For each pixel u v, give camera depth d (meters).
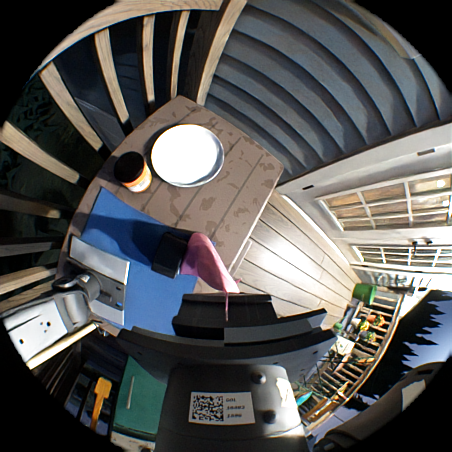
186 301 0.068
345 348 1.122
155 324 0.255
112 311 0.211
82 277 0.158
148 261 0.267
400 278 0.834
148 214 0.274
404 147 0.210
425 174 0.188
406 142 0.189
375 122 0.248
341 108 0.305
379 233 0.707
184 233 0.300
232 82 0.414
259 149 0.386
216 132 0.340
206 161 0.320
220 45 0.226
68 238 0.184
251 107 0.517
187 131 0.304
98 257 0.214
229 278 0.188
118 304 0.213
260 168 0.382
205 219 0.320
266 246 0.999
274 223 1.034
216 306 0.067
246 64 0.314
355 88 0.199
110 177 0.239
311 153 0.591
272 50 0.221
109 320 0.207
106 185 0.235
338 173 0.575
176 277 0.288
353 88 0.204
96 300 0.197
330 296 1.310
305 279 1.139
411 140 0.164
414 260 0.535
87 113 0.970
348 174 0.560
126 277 0.239
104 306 0.204
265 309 0.066
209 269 0.188
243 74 0.363
